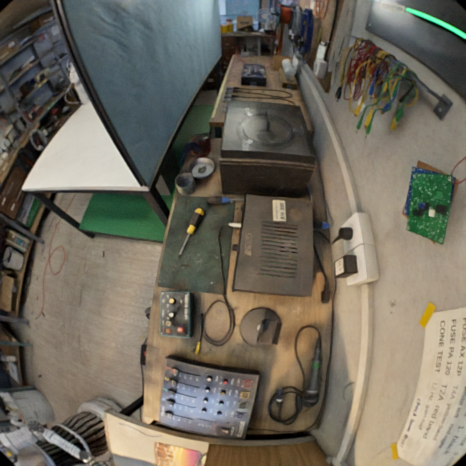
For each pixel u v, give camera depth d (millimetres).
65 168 757
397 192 318
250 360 511
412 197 227
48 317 1208
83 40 181
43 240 1513
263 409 438
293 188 676
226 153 552
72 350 1113
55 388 902
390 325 291
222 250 651
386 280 338
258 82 1007
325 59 543
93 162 753
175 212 711
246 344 532
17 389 561
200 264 632
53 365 1011
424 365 162
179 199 734
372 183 414
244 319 555
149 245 1512
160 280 610
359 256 403
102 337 1194
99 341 1178
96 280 1385
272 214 611
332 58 442
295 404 434
